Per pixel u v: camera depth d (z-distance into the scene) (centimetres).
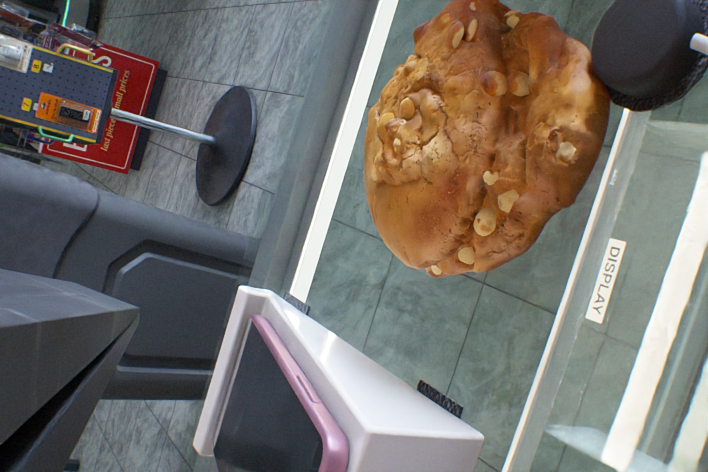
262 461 28.4
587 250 52.3
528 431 53.7
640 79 21.4
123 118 266.1
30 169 172.1
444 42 26.8
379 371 29.2
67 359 7.4
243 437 31.9
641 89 21.7
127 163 368.2
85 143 262.9
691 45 20.5
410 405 25.8
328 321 207.0
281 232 41.5
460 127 25.1
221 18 324.4
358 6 40.6
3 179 165.7
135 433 308.4
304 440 24.6
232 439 33.6
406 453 23.2
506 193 24.6
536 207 23.7
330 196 41.1
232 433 33.8
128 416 318.9
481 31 25.8
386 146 27.5
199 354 203.8
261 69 278.2
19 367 6.3
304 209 41.9
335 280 208.3
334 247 212.2
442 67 26.4
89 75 247.2
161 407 291.0
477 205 25.4
